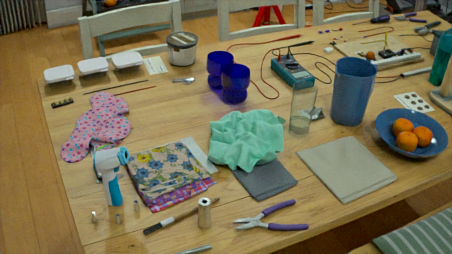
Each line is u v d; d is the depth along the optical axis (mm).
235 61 1655
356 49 1751
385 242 1369
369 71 1350
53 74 1470
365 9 4086
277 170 1204
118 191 1077
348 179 1189
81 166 1195
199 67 1612
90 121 1343
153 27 3193
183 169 1180
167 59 1649
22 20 3520
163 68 1597
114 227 1041
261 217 1073
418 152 1283
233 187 1160
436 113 1456
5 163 2296
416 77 1634
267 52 1602
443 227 1402
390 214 2126
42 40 3382
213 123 1293
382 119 1354
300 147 1292
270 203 1121
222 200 1124
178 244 1012
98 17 1671
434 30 1941
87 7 3588
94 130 1309
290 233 1049
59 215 2045
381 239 1382
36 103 2729
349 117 1354
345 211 1106
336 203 1127
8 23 3464
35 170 2268
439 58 1539
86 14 3332
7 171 2250
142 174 1156
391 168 1235
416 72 1647
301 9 2022
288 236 1042
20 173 2244
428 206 2170
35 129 2529
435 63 1563
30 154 2362
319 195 1147
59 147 1251
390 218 2106
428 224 1416
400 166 1242
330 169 1217
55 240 1930
